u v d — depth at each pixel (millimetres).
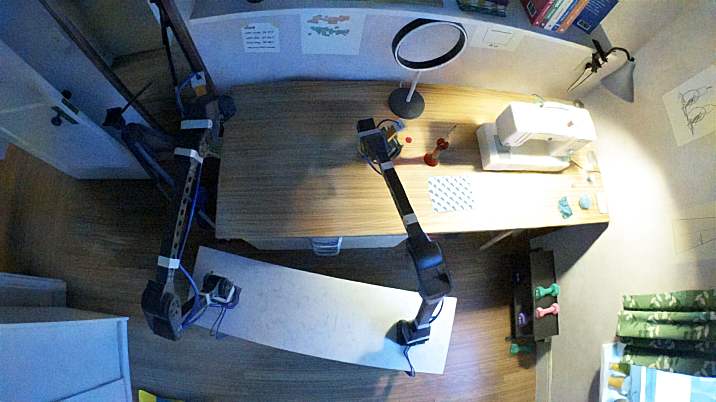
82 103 1161
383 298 1223
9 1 519
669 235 862
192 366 1576
